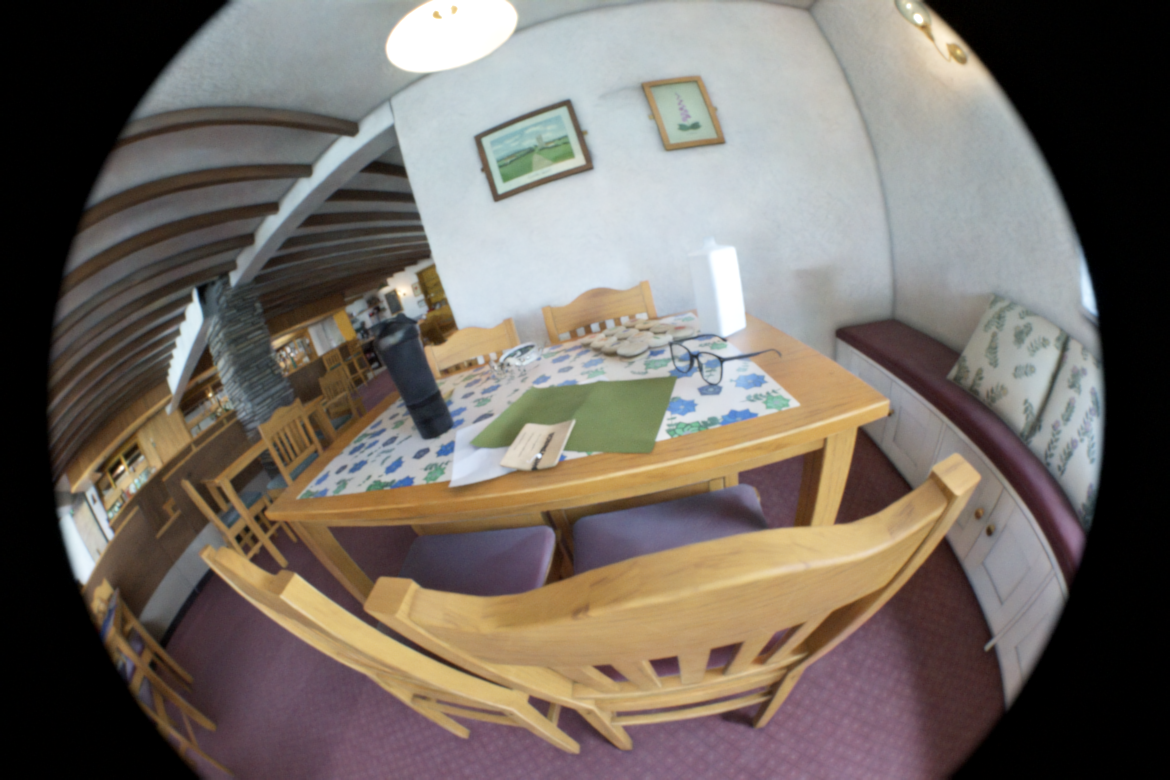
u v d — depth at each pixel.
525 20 0.742
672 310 1.378
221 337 1.647
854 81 0.573
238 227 1.194
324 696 0.642
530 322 1.507
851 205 0.962
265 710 0.471
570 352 0.843
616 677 0.378
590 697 0.300
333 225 2.526
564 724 0.592
